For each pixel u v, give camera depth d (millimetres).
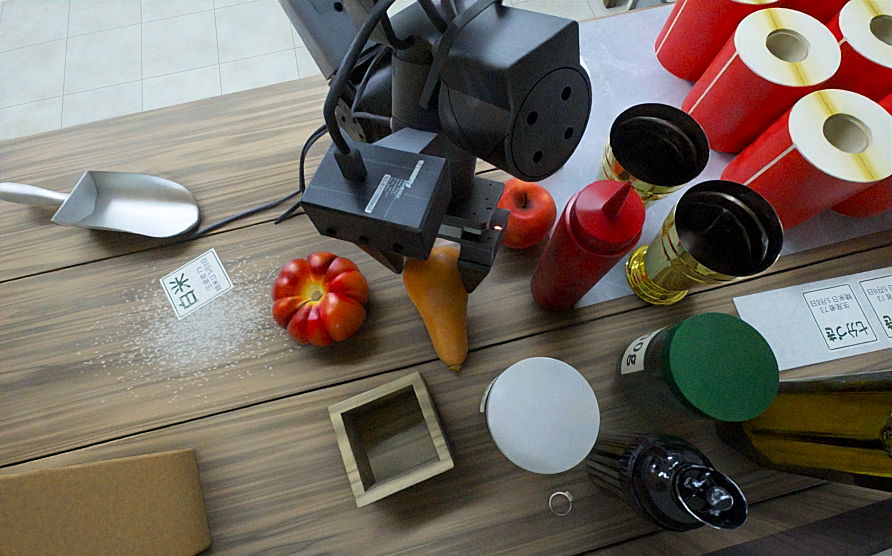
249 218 463
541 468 275
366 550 359
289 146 492
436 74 194
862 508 298
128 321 428
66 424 397
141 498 306
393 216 193
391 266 371
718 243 377
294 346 417
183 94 1524
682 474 250
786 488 368
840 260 435
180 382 408
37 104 1522
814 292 423
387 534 363
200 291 437
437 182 200
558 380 293
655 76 514
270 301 432
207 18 1642
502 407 288
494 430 284
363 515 368
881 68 387
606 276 433
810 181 364
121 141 500
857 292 422
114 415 399
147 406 401
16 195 438
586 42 533
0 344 423
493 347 413
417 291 376
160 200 466
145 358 416
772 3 413
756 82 390
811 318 414
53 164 491
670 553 320
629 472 279
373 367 409
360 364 410
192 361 414
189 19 1642
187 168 486
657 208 456
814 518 316
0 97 1536
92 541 258
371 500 321
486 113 193
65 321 429
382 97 339
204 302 433
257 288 437
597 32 538
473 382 403
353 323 385
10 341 424
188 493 356
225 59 1573
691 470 250
